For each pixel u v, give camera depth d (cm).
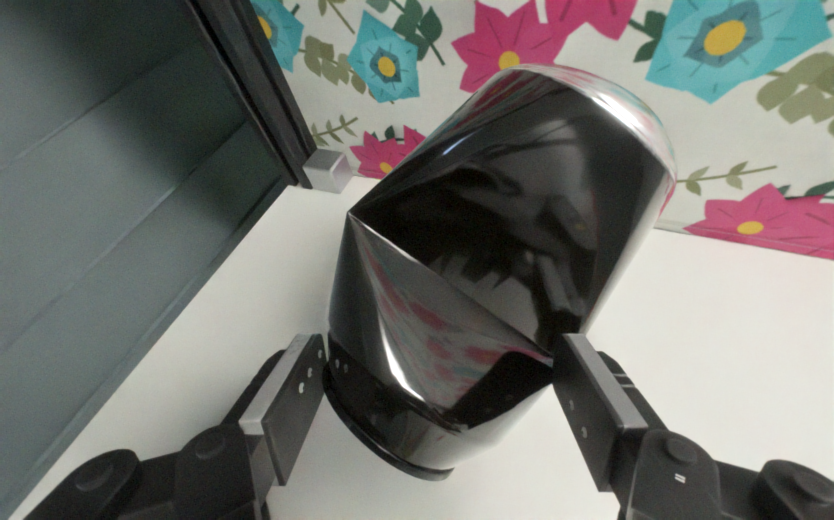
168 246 71.3
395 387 8.3
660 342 19.2
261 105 24.0
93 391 64.6
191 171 72.1
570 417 9.7
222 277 26.1
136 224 64.3
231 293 25.1
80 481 6.0
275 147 27.8
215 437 6.8
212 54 21.9
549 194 9.0
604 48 16.3
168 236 70.7
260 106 24.2
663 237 23.2
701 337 19.1
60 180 53.2
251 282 25.4
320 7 19.8
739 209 20.3
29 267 52.3
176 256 73.5
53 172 52.2
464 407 9.0
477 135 8.6
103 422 20.6
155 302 71.7
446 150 8.8
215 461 6.4
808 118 15.6
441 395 8.7
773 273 20.7
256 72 22.5
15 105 47.4
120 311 65.5
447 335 9.5
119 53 56.9
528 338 11.3
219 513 5.6
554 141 8.4
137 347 69.5
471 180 8.9
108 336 64.6
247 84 22.9
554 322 10.9
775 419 16.4
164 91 64.0
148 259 68.0
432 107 22.4
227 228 84.3
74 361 60.4
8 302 51.1
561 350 10.3
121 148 59.8
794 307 19.4
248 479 6.1
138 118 61.0
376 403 8.5
